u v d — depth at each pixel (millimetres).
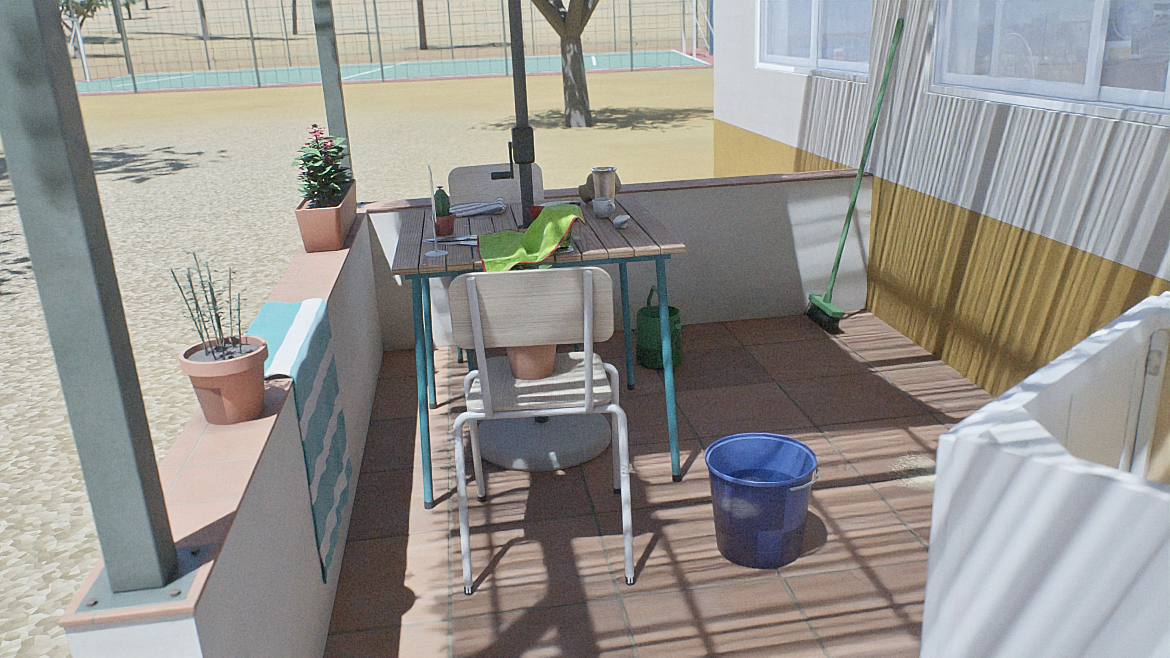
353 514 2673
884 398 3295
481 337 2100
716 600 2210
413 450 3058
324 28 3605
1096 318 2692
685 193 3975
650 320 3608
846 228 3918
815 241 4131
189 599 1226
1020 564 1010
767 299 4185
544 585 2299
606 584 2293
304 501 2016
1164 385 1515
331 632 2160
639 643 2071
